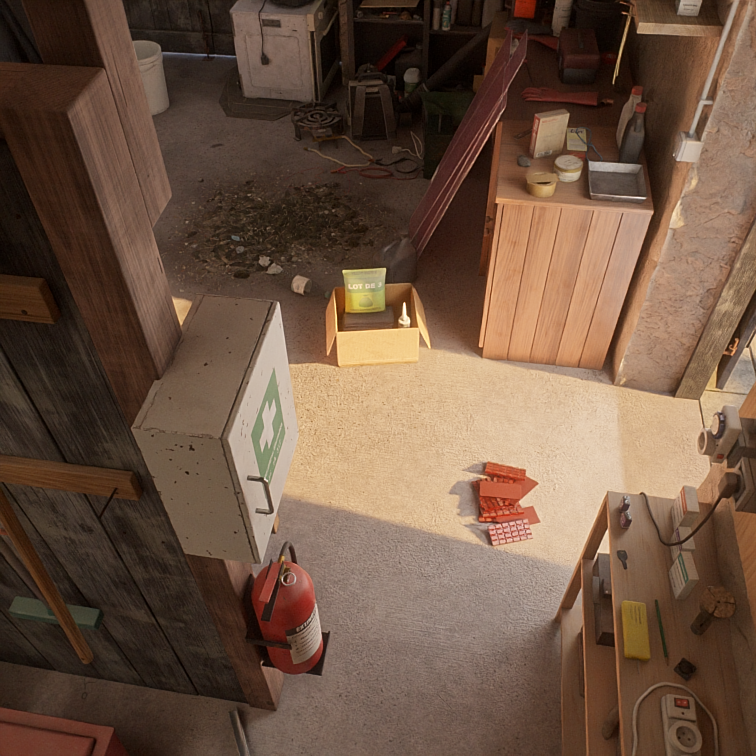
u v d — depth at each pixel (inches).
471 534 107.01
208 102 196.75
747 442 60.20
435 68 191.34
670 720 58.92
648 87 123.63
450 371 128.84
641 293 112.32
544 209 105.79
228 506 46.55
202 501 46.63
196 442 41.65
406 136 182.20
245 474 45.24
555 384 126.26
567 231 107.93
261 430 47.81
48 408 48.90
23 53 210.60
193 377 44.23
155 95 189.18
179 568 64.50
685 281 107.14
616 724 71.17
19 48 209.77
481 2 170.73
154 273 41.66
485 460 115.82
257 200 165.28
